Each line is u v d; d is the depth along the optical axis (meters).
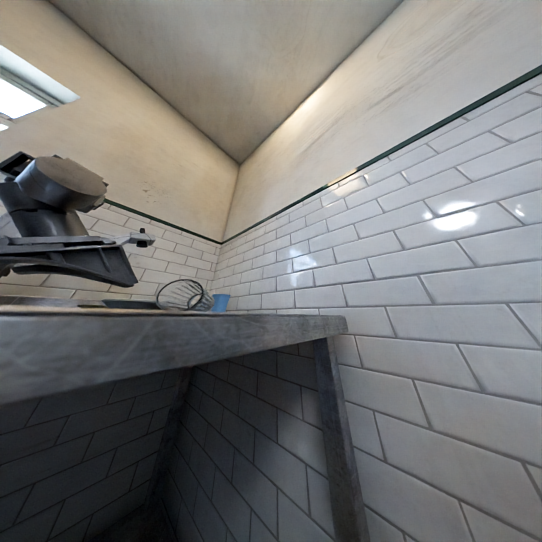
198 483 0.432
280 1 0.783
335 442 0.237
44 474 0.382
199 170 1.158
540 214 0.235
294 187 0.738
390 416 0.252
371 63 0.735
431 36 0.545
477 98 0.363
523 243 0.234
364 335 0.320
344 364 0.322
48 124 0.619
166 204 0.870
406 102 0.498
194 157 1.167
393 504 0.217
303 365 0.374
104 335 0.076
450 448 0.206
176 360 0.093
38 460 0.383
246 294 0.639
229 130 1.331
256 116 1.236
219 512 0.364
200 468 0.446
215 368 0.579
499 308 0.225
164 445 0.502
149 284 0.679
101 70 0.863
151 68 1.000
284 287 0.517
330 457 0.234
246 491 0.344
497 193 0.275
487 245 0.257
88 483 0.420
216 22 0.841
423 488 0.207
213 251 0.991
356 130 0.607
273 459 0.335
